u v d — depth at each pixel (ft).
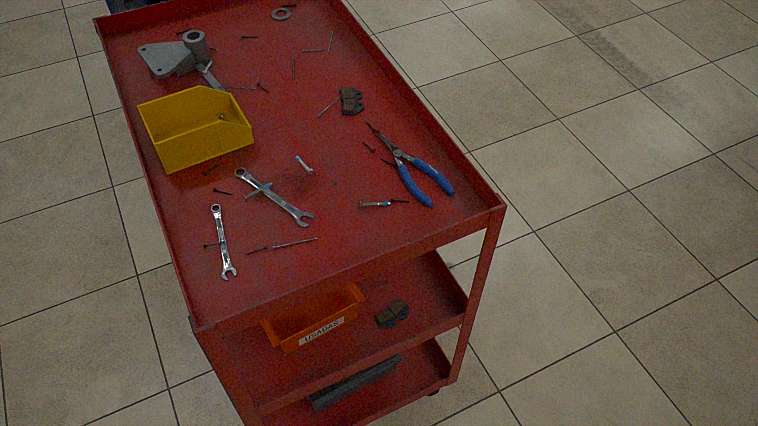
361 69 3.825
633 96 7.685
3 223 6.339
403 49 8.285
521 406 5.126
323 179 3.229
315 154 3.347
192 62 3.768
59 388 5.204
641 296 5.818
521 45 8.357
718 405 5.141
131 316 5.650
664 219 6.420
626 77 7.927
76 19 8.694
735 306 5.753
